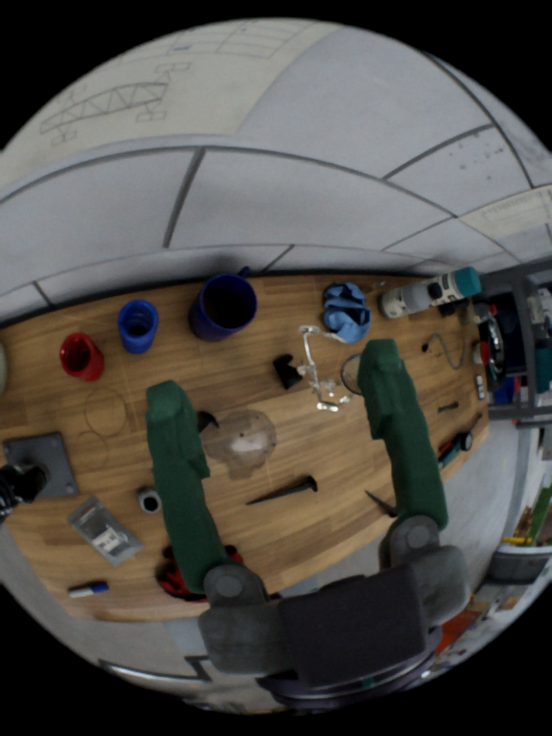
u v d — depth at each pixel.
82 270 0.306
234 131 0.157
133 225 0.258
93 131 0.095
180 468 0.107
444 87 0.069
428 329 0.737
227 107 0.126
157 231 0.291
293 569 0.493
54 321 0.354
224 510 0.452
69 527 0.320
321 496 0.536
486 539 2.978
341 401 0.463
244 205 0.288
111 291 0.421
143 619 0.331
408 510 0.089
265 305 0.521
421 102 0.107
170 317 0.446
